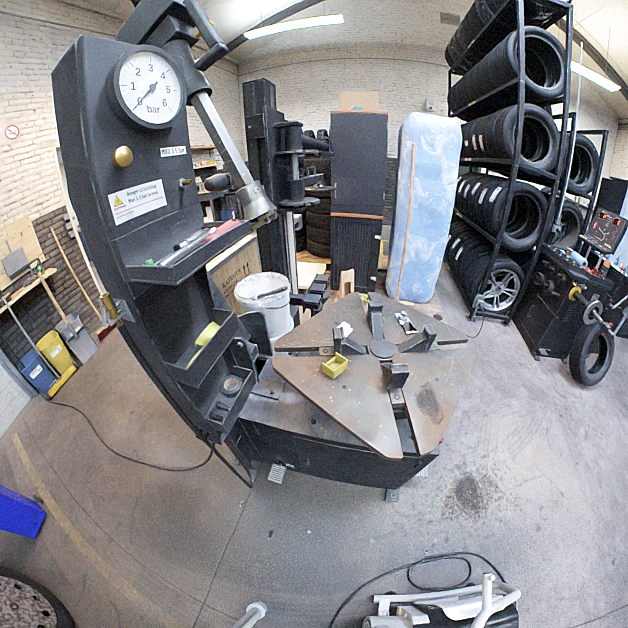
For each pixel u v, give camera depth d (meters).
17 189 0.807
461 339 0.681
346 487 0.968
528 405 1.168
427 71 2.450
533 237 1.406
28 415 1.009
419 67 2.444
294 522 0.831
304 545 0.738
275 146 0.800
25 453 0.745
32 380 1.079
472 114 1.792
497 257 1.688
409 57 2.363
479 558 0.537
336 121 1.310
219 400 0.528
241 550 0.701
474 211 1.833
